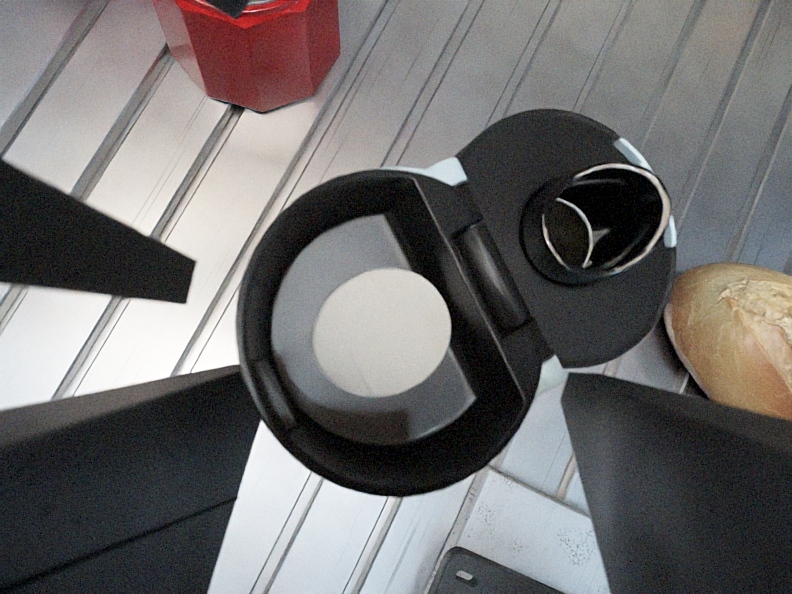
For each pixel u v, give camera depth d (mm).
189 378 85
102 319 308
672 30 398
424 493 90
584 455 96
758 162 402
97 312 306
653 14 396
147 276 58
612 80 384
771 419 60
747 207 405
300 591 314
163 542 68
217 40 265
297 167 347
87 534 52
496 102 365
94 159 314
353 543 322
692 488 59
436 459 101
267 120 334
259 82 298
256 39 261
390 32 355
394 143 355
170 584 70
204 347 316
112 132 317
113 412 56
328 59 326
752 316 310
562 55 378
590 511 93
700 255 386
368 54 352
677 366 374
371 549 335
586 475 95
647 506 70
